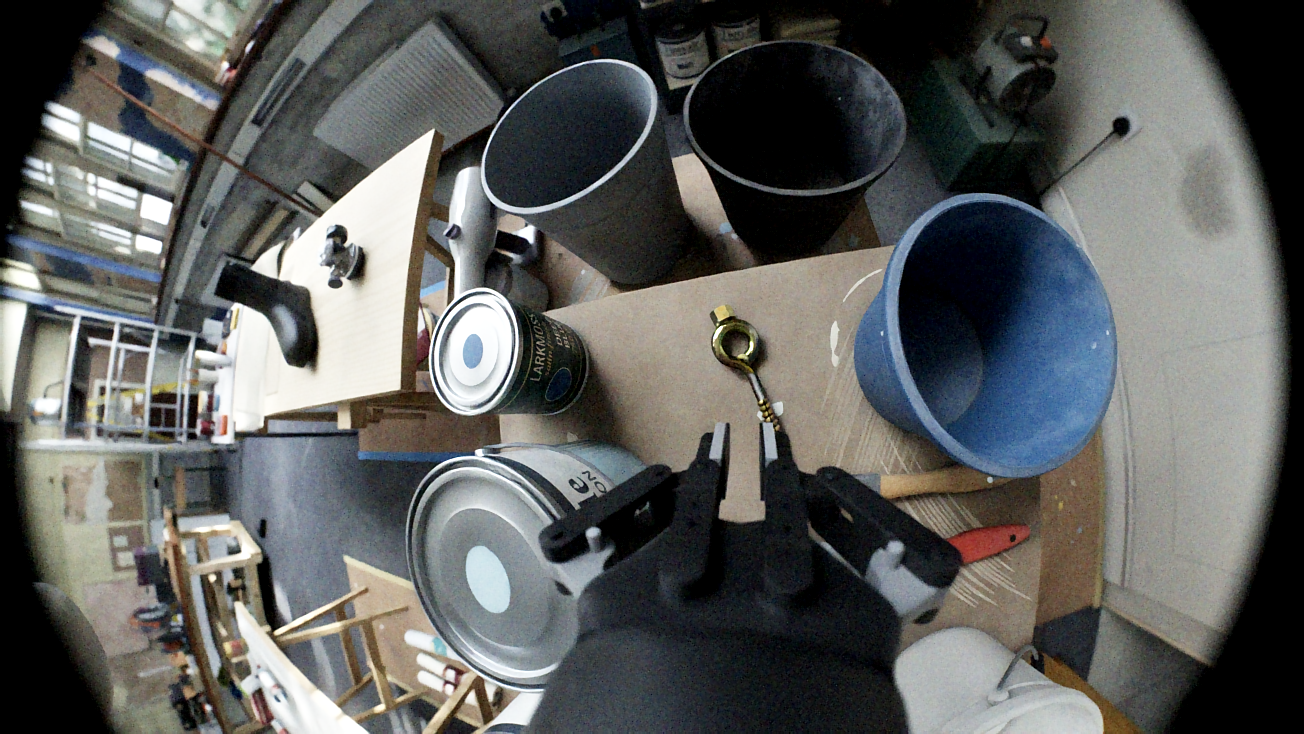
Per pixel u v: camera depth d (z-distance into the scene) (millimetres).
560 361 293
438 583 191
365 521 1587
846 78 347
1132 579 406
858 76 330
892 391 182
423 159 599
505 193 411
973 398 227
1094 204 550
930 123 857
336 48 902
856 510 92
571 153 505
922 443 240
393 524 1496
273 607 2121
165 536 1347
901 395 154
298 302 656
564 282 670
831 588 68
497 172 405
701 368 312
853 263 279
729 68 384
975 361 230
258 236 1852
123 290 1719
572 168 530
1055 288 142
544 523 166
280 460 2127
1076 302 128
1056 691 82
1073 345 133
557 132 459
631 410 327
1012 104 567
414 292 559
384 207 622
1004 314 194
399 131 1392
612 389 336
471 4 938
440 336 266
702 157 358
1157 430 409
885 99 311
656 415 319
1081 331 127
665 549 82
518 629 167
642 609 73
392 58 991
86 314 1116
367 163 1528
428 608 186
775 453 133
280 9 605
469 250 504
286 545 2000
